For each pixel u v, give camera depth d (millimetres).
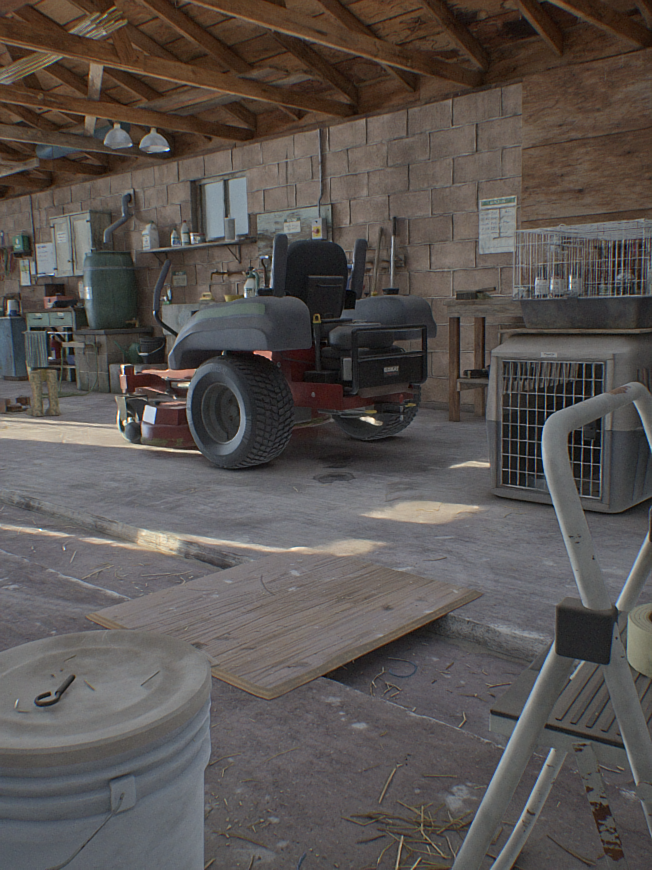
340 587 2366
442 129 5992
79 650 1071
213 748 1538
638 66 4953
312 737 1568
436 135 6044
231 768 1469
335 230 6830
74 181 9403
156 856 910
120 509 3423
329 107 6460
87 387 8670
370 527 3044
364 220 6607
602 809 737
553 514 3160
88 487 3872
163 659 1041
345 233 6762
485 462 4225
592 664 882
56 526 3428
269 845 1256
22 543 3187
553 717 772
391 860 1215
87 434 5566
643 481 3234
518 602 2245
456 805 1344
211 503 3487
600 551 2680
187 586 2410
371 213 6549
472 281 6000
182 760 915
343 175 6687
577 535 681
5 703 934
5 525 3467
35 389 6547
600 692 818
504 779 735
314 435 5264
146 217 8566
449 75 5553
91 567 2863
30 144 9103
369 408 4946
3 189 10709
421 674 1968
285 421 4109
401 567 2570
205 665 1009
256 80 5888
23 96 5875
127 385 5070
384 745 1533
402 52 5165
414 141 6183
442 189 6070
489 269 5892
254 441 4026
